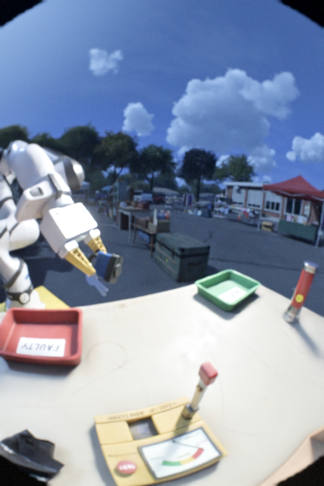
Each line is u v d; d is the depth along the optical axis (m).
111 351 0.293
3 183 0.420
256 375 0.225
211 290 0.566
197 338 0.349
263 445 0.067
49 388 0.166
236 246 4.006
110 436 0.102
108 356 0.279
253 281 0.562
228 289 0.573
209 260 2.949
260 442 0.076
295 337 0.302
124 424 0.127
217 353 0.300
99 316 0.399
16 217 0.215
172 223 6.874
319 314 1.234
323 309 1.298
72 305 1.433
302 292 0.343
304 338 0.287
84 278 1.992
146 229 3.037
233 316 0.426
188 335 0.359
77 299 1.544
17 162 0.231
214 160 36.529
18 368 0.174
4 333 0.222
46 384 0.172
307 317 0.367
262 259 3.119
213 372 0.100
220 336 0.352
